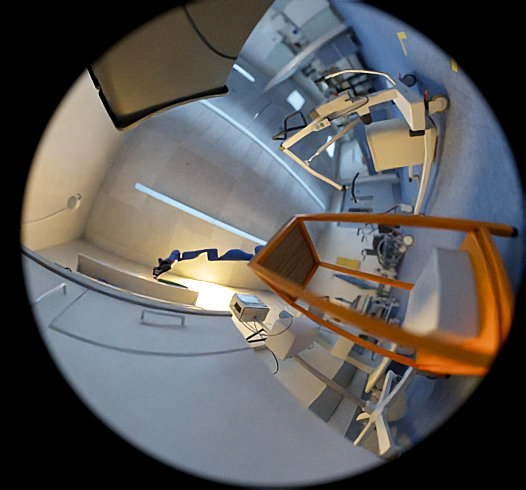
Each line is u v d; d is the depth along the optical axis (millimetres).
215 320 416
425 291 174
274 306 2051
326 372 679
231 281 2274
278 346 456
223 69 189
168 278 1377
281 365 722
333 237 3799
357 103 423
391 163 622
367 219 323
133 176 1012
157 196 1282
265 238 2690
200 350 238
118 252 986
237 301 850
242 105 1814
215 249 898
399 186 2659
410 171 795
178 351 195
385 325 121
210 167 1764
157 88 120
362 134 2238
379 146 559
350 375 606
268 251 470
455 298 78
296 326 527
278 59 1236
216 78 218
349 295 2778
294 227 584
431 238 538
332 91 2539
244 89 1711
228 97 1577
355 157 4109
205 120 1482
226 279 2203
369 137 554
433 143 284
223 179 1949
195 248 1799
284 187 2872
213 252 879
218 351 265
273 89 2170
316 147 3625
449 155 195
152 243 1345
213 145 1705
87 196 512
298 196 3226
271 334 511
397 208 2621
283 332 479
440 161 294
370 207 3316
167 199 1387
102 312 120
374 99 342
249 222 2398
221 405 106
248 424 78
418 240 883
